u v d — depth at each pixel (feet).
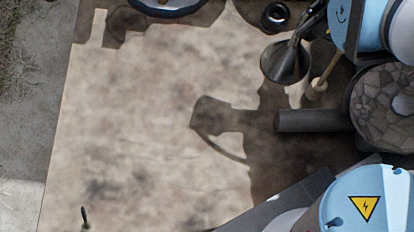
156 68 2.585
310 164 2.483
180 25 2.644
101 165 2.458
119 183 2.439
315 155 2.495
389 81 2.337
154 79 2.570
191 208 2.418
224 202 2.429
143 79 2.569
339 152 2.501
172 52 2.607
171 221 2.401
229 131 2.515
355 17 1.436
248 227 2.278
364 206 1.596
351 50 1.480
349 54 1.495
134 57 2.597
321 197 1.704
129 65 2.586
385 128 2.280
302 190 2.324
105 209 2.407
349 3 1.458
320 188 2.328
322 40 2.640
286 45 2.475
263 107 2.548
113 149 2.479
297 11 2.676
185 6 2.594
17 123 5.529
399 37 1.388
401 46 1.400
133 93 2.550
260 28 2.649
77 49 2.599
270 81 2.582
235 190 2.444
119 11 2.655
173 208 2.416
